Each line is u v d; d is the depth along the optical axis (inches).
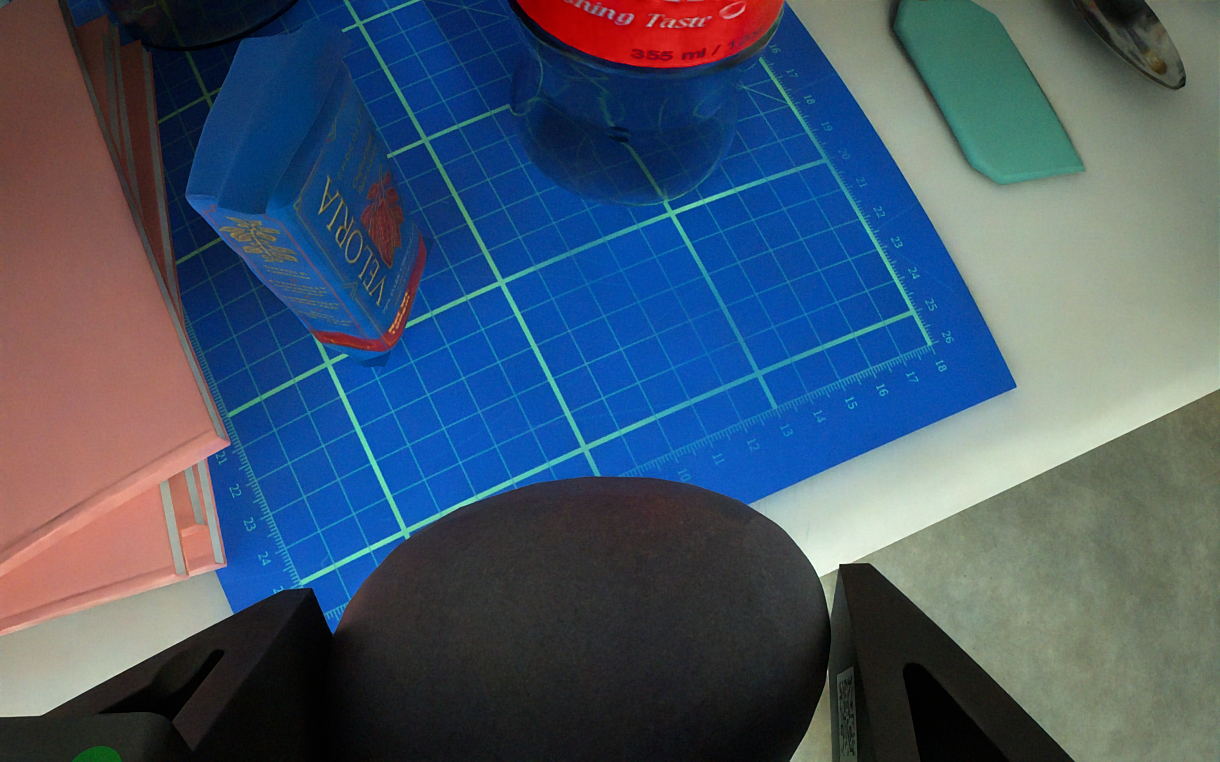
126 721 3.55
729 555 4.49
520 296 10.06
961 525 38.20
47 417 8.96
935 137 9.76
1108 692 38.23
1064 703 38.39
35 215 8.83
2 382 8.98
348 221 6.99
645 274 9.97
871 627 4.58
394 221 8.12
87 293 8.85
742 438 10.04
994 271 9.84
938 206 9.83
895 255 9.79
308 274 7.35
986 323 9.90
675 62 6.52
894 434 9.93
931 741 4.63
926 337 9.83
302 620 5.07
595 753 4.50
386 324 9.23
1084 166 9.64
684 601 4.41
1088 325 9.80
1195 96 9.38
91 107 8.71
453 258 10.07
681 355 10.01
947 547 38.30
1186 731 38.07
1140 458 37.43
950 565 38.34
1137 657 38.03
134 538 9.35
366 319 8.71
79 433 8.95
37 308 8.90
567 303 10.04
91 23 9.34
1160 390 9.84
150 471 8.93
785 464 10.03
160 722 3.55
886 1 9.64
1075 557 37.95
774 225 9.85
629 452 10.11
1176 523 37.50
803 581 4.61
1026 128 9.45
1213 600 37.59
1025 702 38.50
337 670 5.26
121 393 8.89
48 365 8.93
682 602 4.41
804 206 9.81
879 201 9.75
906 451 10.06
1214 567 37.48
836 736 5.15
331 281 7.55
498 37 9.85
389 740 4.89
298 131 5.70
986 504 38.07
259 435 10.31
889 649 4.49
